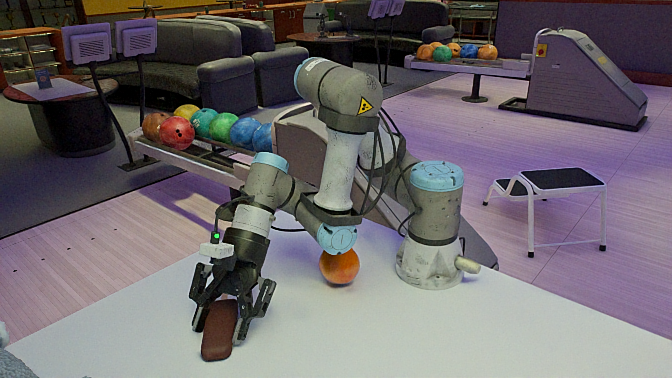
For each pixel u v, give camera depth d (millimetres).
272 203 744
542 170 2500
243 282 708
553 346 678
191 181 3368
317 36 6481
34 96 3663
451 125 4387
